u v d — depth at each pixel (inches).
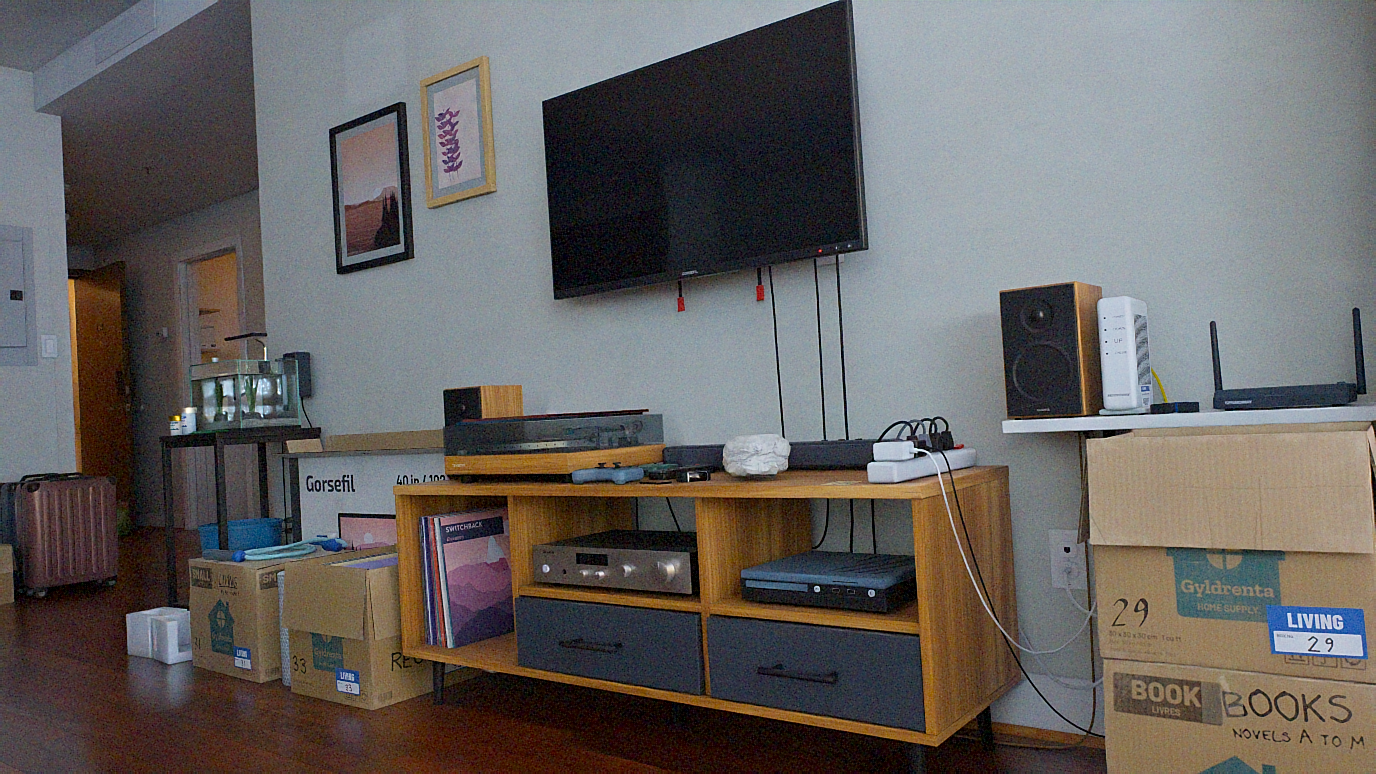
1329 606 45.71
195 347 292.59
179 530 289.46
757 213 83.20
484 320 113.18
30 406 189.20
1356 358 59.20
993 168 76.63
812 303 86.70
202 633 112.44
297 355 130.78
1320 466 45.70
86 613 154.45
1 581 168.73
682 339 95.62
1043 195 74.32
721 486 69.41
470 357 114.78
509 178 110.23
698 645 71.34
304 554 112.66
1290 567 46.63
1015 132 75.53
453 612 91.46
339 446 128.55
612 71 100.59
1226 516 47.80
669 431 96.80
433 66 118.03
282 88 138.38
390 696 93.24
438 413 118.53
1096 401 66.81
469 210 114.47
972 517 66.98
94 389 313.79
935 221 79.60
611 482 79.48
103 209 275.92
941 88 79.11
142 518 306.51
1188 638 49.30
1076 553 72.94
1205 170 67.61
